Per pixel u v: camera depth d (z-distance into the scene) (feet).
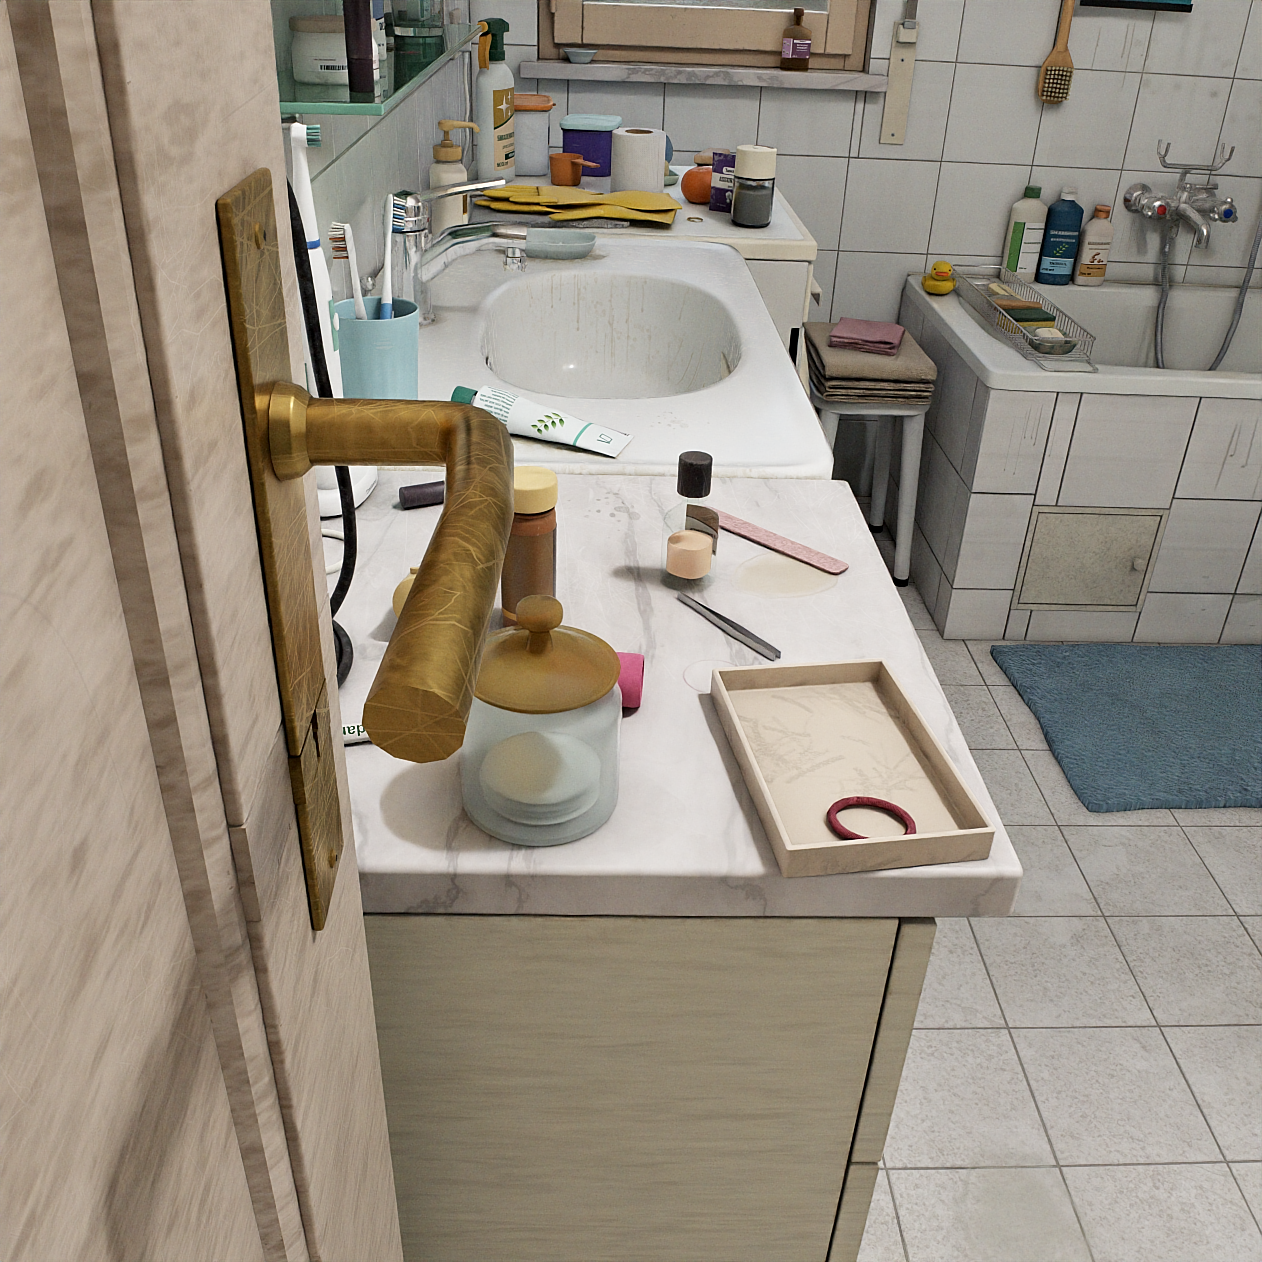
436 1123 2.042
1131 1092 4.773
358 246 4.288
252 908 0.961
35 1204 0.644
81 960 0.712
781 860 1.754
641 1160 2.108
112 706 0.763
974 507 7.364
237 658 0.893
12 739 0.621
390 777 1.926
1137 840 6.148
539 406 3.197
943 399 7.895
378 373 3.063
